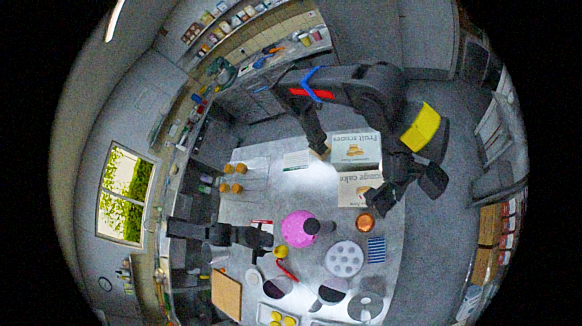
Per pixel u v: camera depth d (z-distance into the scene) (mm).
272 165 836
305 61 1616
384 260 402
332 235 557
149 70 1302
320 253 551
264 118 2405
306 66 1626
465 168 773
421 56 959
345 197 488
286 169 778
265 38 1470
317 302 421
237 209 860
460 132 864
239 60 1837
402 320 606
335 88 182
